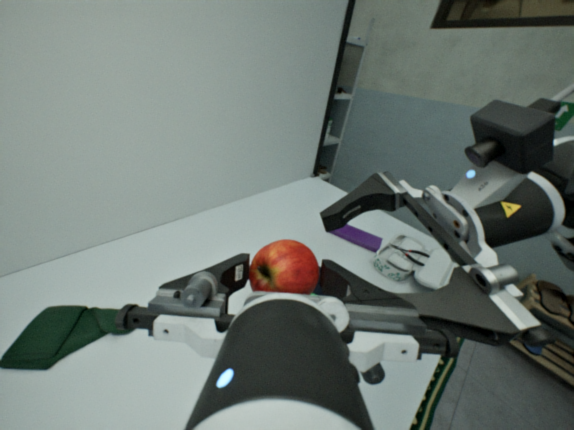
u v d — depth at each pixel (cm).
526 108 11.2
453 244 15.8
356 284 14.5
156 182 66.4
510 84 106.2
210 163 75.3
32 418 33.7
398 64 139.5
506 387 109.7
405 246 71.9
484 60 110.2
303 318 7.8
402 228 87.7
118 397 36.9
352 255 71.7
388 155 163.3
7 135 42.4
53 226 54.8
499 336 12.0
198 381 39.8
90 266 58.0
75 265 57.8
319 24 75.5
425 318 14.4
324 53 83.5
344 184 203.5
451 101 125.4
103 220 61.9
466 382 109.9
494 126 12.0
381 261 65.0
